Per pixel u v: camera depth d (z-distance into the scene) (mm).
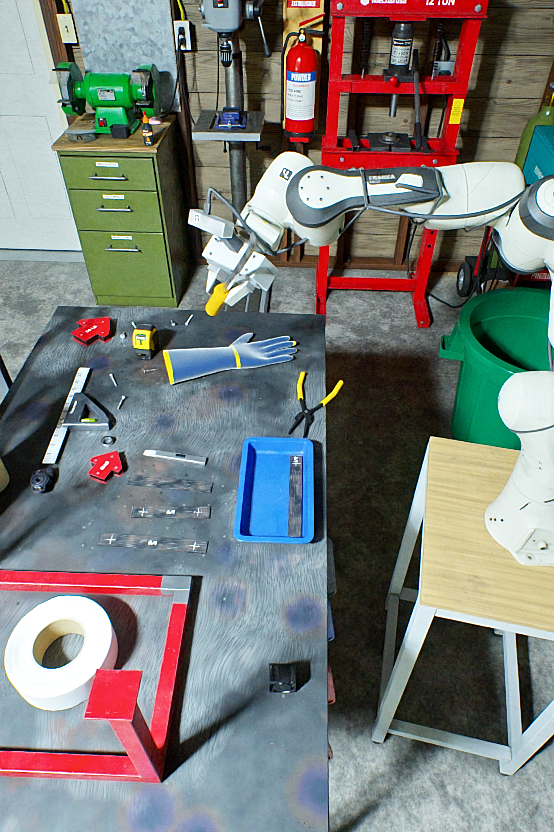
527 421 927
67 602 920
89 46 2739
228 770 800
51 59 2799
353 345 2958
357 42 2680
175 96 2870
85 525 1090
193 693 873
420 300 3208
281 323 1559
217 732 834
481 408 2201
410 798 1541
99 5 2623
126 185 2716
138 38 2705
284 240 3392
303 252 3536
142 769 744
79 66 2893
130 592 981
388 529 2154
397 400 2661
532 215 930
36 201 3419
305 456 1204
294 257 3465
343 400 2661
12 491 1148
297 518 1094
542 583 1091
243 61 2838
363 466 2375
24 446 1235
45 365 1430
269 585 1002
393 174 968
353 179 964
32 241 3607
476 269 3099
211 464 1199
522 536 1099
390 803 1533
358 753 1618
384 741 1640
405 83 2471
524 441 981
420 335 3020
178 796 777
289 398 1345
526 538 1095
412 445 2459
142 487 1156
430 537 1163
